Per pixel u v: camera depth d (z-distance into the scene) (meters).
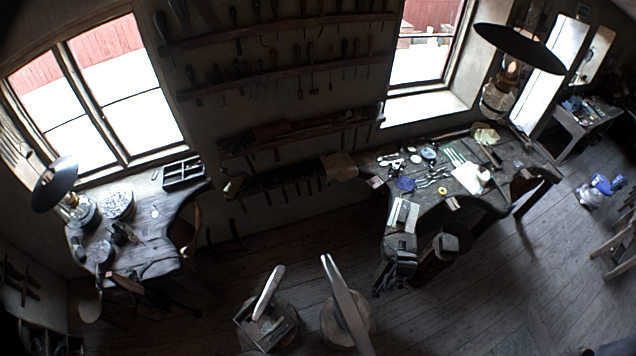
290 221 2.475
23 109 0.938
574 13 1.634
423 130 2.164
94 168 1.562
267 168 1.810
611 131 4.050
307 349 1.790
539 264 2.239
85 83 1.123
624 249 2.023
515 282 2.134
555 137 3.622
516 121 3.369
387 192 1.870
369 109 1.689
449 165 1.990
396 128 2.009
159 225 1.446
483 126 2.283
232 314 1.919
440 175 1.920
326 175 1.950
